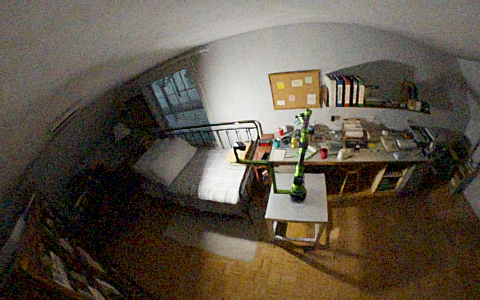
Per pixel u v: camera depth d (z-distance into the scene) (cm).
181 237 205.8
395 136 147.2
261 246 174.0
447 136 94.4
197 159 251.4
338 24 107.9
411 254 81.9
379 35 92.3
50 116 34.2
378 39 96.4
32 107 11.9
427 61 66.6
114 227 240.3
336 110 173.5
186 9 29.2
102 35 17.8
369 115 159.4
